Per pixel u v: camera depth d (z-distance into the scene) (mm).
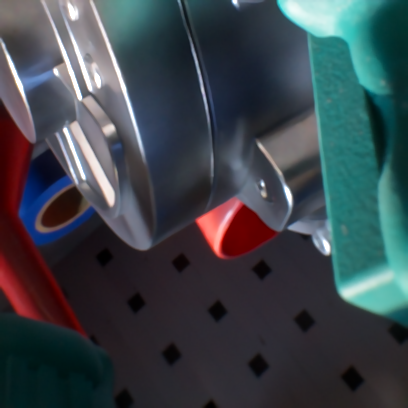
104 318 421
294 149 109
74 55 105
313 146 110
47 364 98
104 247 442
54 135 176
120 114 98
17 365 95
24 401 90
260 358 409
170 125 96
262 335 396
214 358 396
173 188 105
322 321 393
